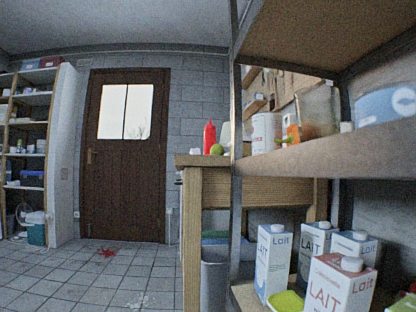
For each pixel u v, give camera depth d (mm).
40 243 1688
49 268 1289
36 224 1692
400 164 100
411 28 307
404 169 97
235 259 544
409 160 93
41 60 1807
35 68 1801
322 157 185
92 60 2207
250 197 649
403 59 360
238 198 554
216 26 2004
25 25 1618
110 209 2167
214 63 2375
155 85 2285
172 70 2316
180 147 2278
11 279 1004
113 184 2186
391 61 398
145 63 2286
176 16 1844
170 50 2302
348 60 515
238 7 1687
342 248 353
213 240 1318
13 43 1862
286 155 261
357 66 512
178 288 1265
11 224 1809
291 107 981
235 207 551
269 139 442
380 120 136
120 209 2180
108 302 1018
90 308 929
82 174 2132
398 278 358
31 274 1139
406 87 117
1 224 1700
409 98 116
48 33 1849
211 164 608
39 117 2113
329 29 399
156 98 2278
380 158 116
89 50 2220
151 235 2192
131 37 2169
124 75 2252
